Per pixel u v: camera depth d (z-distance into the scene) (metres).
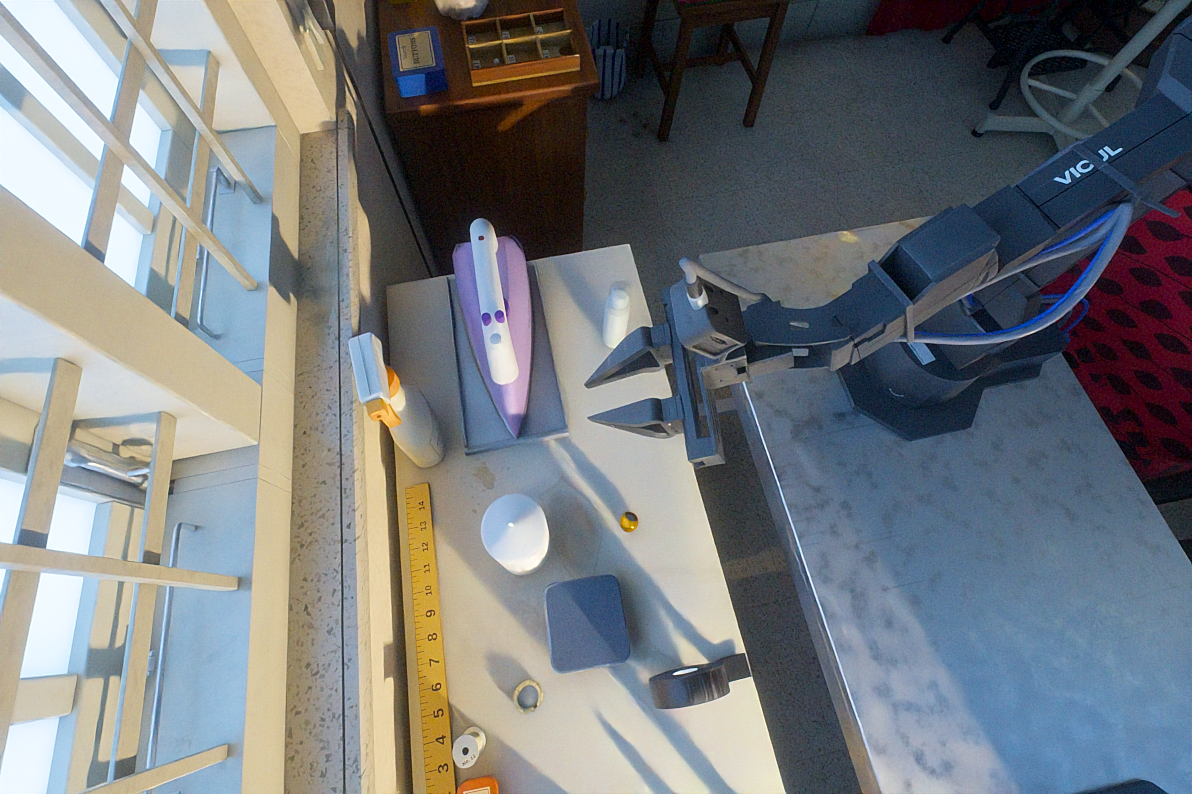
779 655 1.266
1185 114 0.311
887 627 0.580
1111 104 2.020
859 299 0.357
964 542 0.616
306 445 0.526
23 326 0.276
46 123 0.404
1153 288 0.955
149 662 0.386
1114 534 0.620
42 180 0.401
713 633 0.590
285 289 0.571
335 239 0.629
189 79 0.558
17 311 0.266
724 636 0.589
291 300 0.581
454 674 0.573
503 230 1.344
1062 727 0.543
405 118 0.994
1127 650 0.571
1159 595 0.593
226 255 0.484
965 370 0.613
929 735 0.540
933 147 1.930
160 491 0.364
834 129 1.967
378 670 0.530
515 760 0.541
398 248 0.976
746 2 1.532
